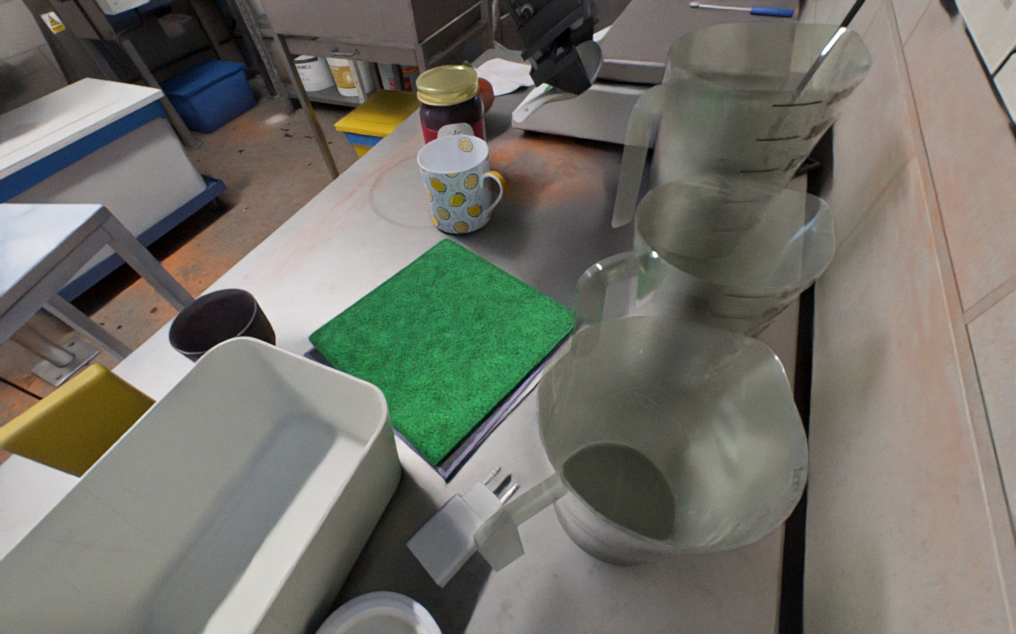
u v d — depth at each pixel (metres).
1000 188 0.230
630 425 0.302
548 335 0.385
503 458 0.326
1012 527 0.163
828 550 0.271
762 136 0.318
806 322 0.433
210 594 0.282
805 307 0.449
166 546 0.291
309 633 0.249
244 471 0.333
